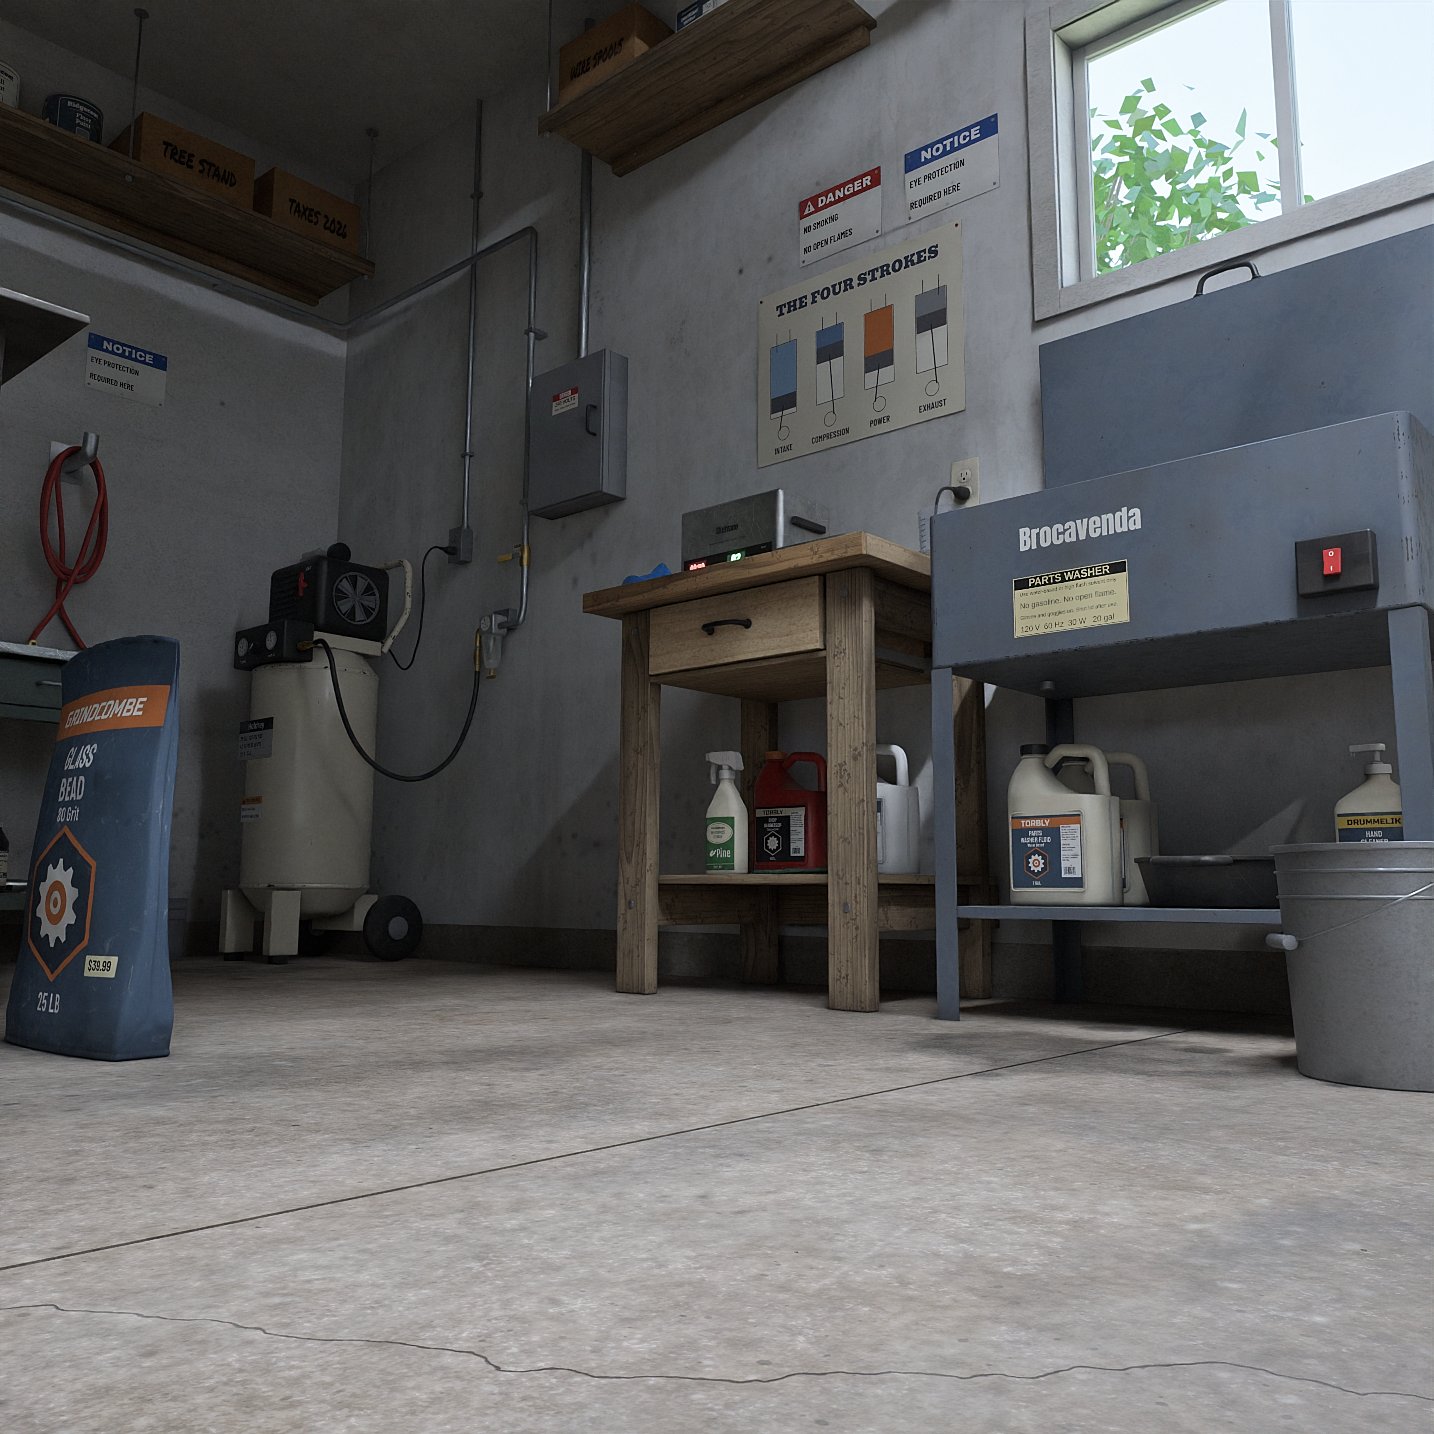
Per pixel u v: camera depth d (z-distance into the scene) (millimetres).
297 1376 552
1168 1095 1337
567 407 3621
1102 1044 1788
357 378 4597
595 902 3462
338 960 3838
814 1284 686
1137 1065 1570
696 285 3461
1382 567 1737
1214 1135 1116
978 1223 814
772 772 2862
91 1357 574
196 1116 1185
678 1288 678
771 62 3263
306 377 4536
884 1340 601
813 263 3186
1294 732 2289
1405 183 2254
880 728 2895
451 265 4270
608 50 3427
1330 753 2244
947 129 2953
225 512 4257
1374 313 2221
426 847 4006
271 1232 785
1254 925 2299
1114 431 2529
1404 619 1715
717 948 3150
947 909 2138
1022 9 2850
